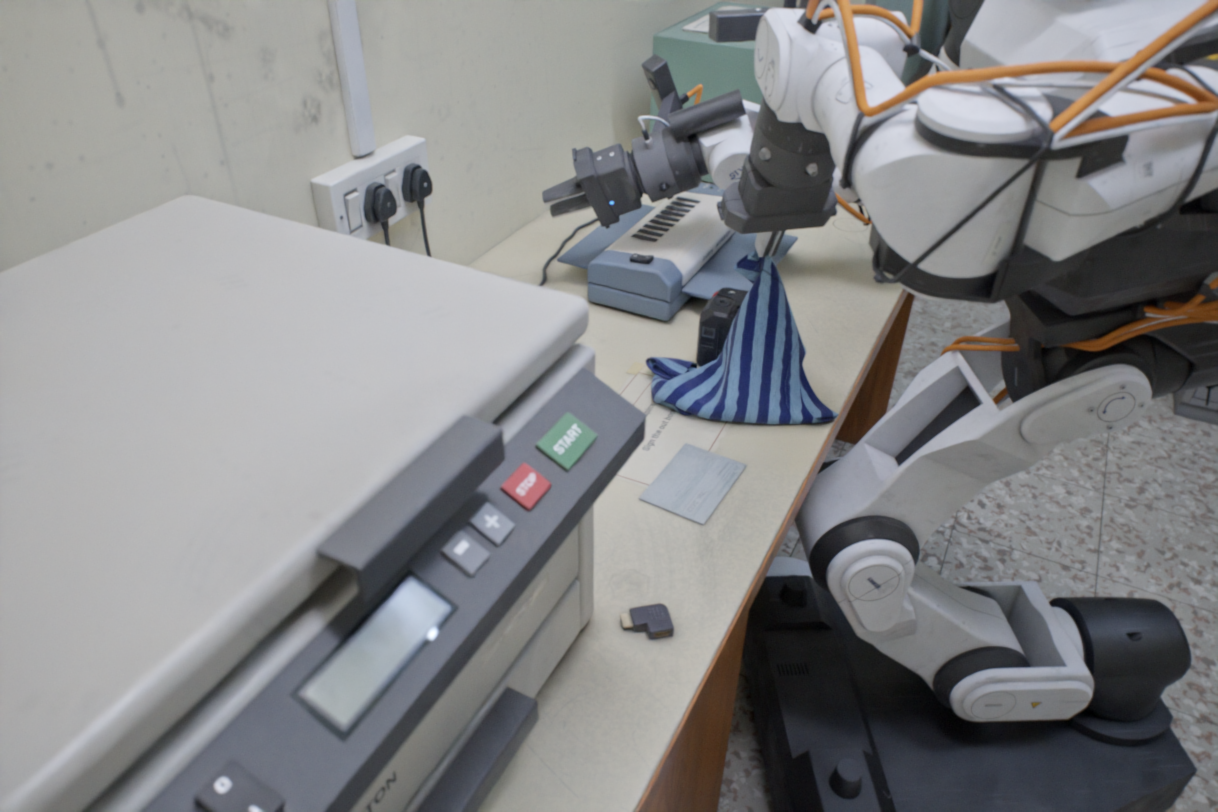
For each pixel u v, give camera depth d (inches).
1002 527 78.68
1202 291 35.00
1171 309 35.96
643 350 45.95
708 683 29.89
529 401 22.43
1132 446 88.51
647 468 38.10
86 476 17.46
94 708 13.15
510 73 52.31
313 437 18.56
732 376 39.94
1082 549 76.55
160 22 31.70
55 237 30.45
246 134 36.45
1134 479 84.32
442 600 18.03
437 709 21.97
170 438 18.48
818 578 45.72
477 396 20.02
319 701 15.78
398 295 23.65
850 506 44.39
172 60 32.54
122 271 24.59
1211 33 24.72
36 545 15.90
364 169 41.59
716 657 30.04
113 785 13.84
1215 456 87.35
